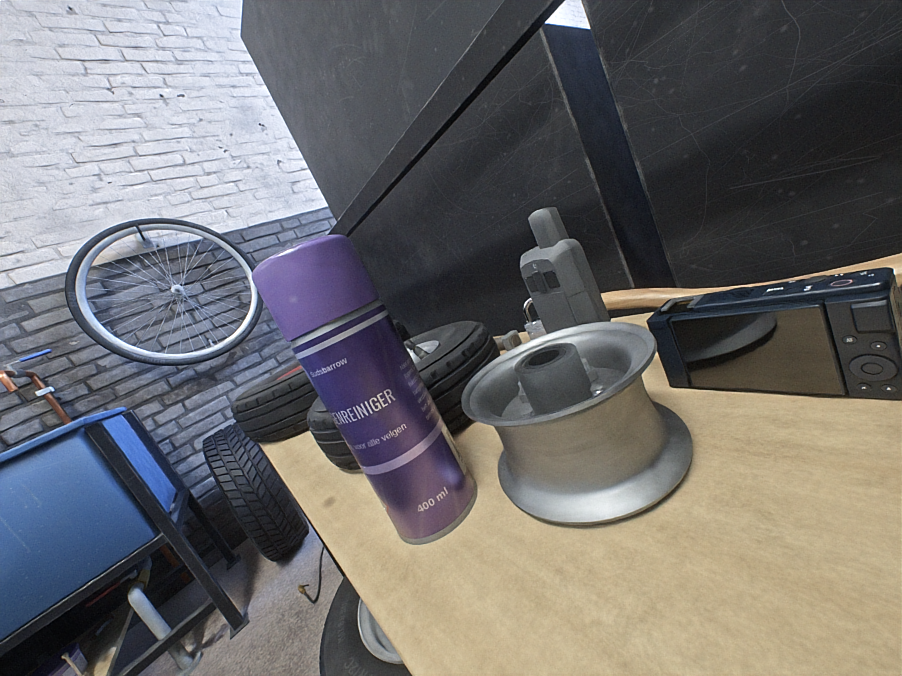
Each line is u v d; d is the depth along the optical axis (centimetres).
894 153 28.5
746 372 20.3
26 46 142.0
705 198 38.4
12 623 85.2
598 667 12.0
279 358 181.9
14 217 133.9
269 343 180.4
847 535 12.4
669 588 13.3
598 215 47.5
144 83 162.8
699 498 16.1
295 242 194.2
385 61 62.4
